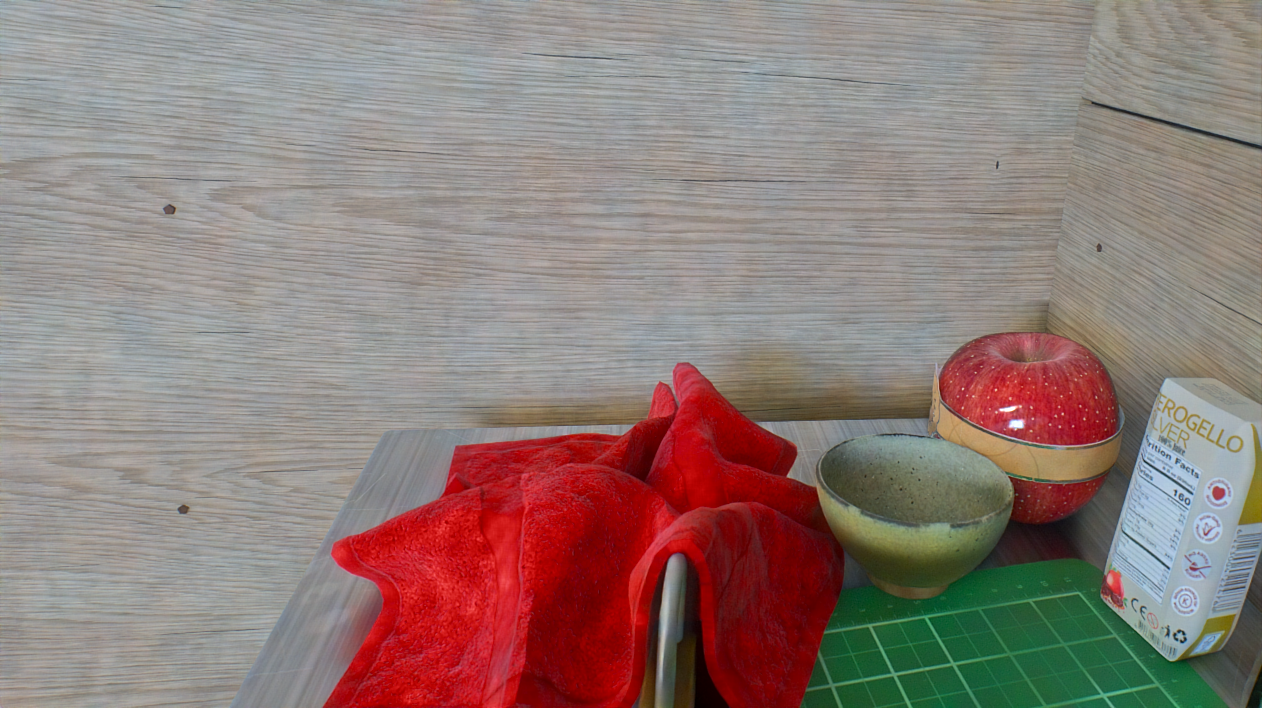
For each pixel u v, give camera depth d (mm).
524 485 342
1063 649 334
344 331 505
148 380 491
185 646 531
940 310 574
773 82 518
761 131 524
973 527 327
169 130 464
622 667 295
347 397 514
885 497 398
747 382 560
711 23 504
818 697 302
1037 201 569
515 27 484
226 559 523
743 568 302
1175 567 326
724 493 365
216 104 465
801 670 306
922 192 552
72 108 453
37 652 515
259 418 507
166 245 477
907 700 304
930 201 555
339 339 506
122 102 456
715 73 511
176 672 534
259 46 462
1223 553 318
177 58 457
